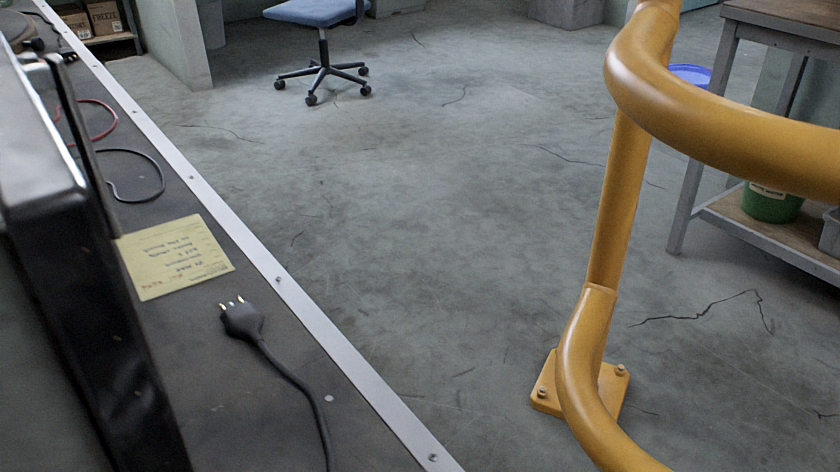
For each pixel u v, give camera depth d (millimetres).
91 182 607
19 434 337
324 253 2248
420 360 1813
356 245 2290
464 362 1807
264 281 678
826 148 653
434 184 2665
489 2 5189
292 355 586
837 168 647
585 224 2411
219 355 586
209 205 807
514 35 4431
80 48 1332
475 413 1654
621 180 1300
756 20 1706
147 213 791
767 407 1674
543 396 1645
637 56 869
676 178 2716
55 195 279
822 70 2188
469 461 1532
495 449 1561
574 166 2804
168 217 783
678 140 760
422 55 4063
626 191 1312
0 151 312
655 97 786
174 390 551
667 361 1813
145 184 852
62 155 310
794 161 666
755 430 1612
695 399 1696
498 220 2433
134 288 667
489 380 1750
